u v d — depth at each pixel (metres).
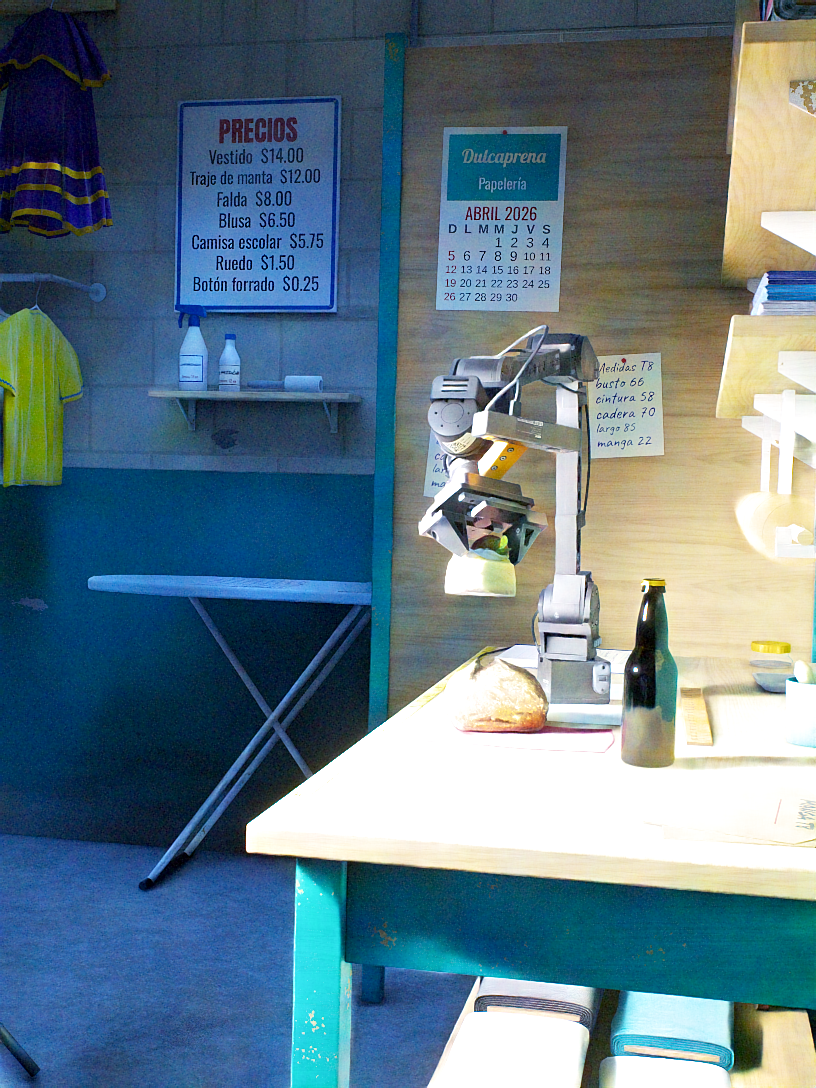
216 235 4.058
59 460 4.043
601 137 2.825
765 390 1.919
